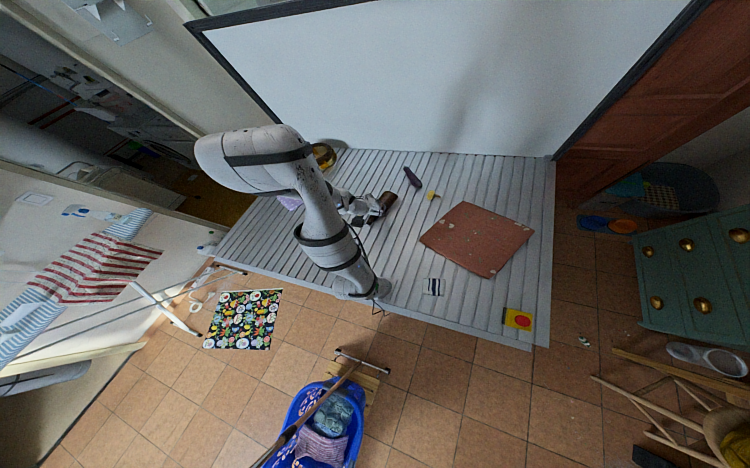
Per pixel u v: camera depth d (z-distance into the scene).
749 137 1.216
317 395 1.138
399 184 1.039
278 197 1.135
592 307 1.276
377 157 1.174
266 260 0.943
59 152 2.183
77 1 1.021
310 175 0.236
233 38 0.758
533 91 0.691
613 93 0.620
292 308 1.611
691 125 0.807
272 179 0.219
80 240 1.238
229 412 1.328
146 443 1.321
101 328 1.425
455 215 0.846
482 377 1.197
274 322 1.576
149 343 1.671
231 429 1.280
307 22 0.650
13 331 0.908
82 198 1.202
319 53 0.737
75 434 1.421
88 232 1.257
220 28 0.733
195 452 1.253
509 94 0.719
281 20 0.662
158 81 1.343
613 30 0.508
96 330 1.406
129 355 1.645
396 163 1.121
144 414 1.409
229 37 0.758
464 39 0.597
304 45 0.722
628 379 1.089
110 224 1.328
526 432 1.055
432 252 0.822
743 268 0.825
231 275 1.871
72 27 1.030
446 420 1.130
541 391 1.123
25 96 2.400
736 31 0.555
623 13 0.477
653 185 1.559
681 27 0.463
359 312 1.506
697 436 0.954
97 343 1.428
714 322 0.860
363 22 0.614
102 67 1.134
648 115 0.816
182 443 1.287
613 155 1.030
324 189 0.272
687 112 0.767
